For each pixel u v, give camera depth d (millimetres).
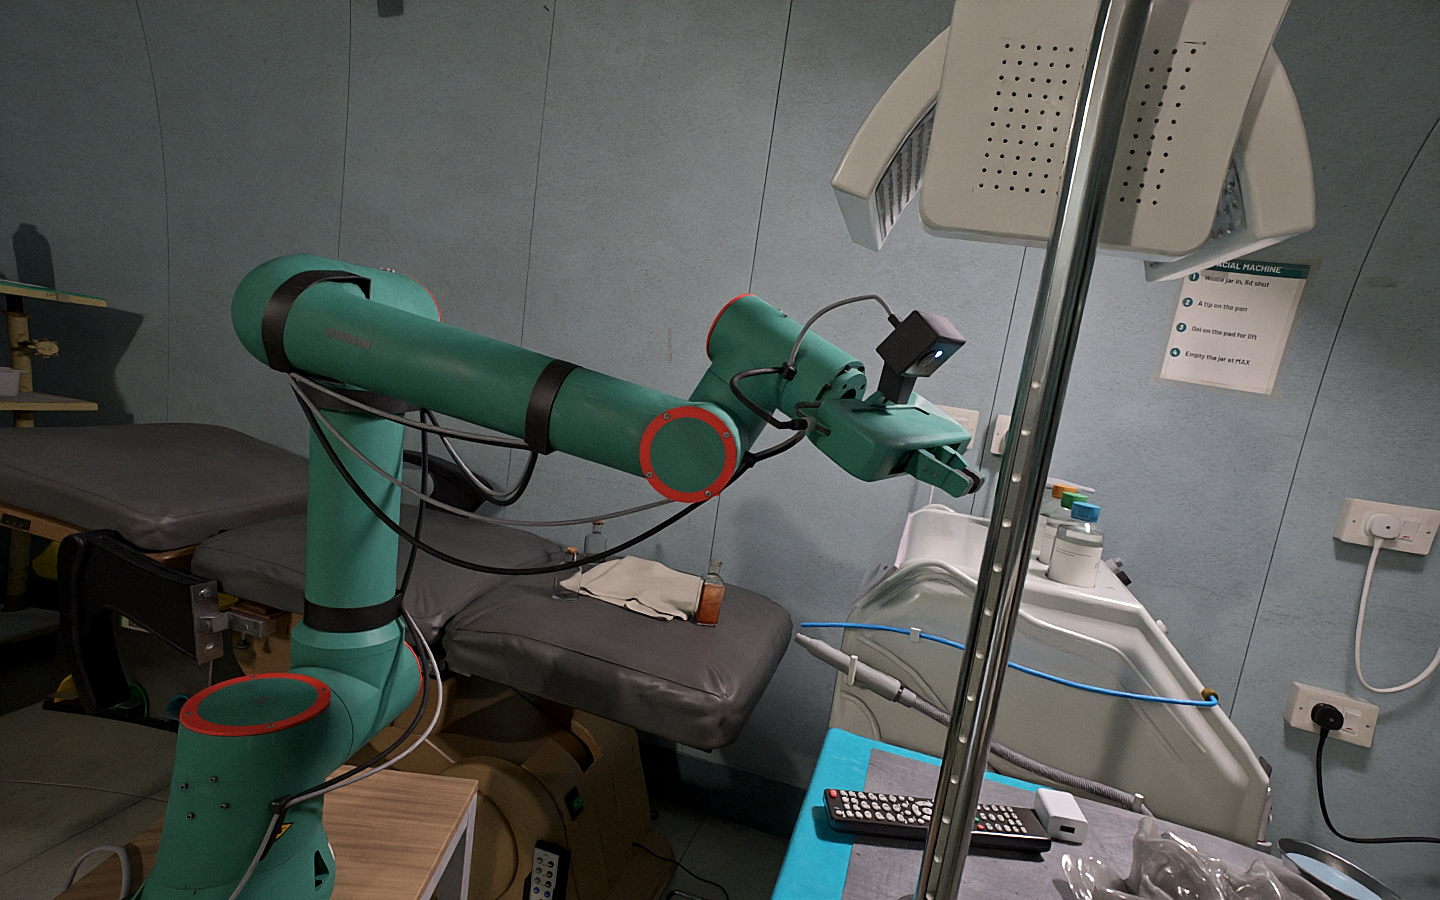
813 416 582
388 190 2032
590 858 1515
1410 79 1438
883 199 553
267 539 1503
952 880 442
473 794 961
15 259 2384
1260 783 922
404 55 1974
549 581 1518
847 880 609
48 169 2312
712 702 1218
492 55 1907
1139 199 437
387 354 609
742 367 685
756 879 1755
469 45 1921
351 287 687
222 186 2178
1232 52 419
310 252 2122
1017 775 990
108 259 2312
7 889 1577
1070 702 962
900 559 1063
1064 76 437
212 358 2260
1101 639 942
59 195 2318
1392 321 1468
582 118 1860
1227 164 425
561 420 603
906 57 1643
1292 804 1604
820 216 1730
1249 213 460
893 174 536
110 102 2231
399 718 1404
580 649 1281
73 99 2256
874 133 496
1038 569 1062
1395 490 1495
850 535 1793
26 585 2378
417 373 609
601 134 1851
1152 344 1576
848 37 1671
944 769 441
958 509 1718
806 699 1869
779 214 1755
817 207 1730
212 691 711
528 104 1895
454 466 1979
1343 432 1504
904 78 488
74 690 2068
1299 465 1528
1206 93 423
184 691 1986
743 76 1743
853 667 985
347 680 790
